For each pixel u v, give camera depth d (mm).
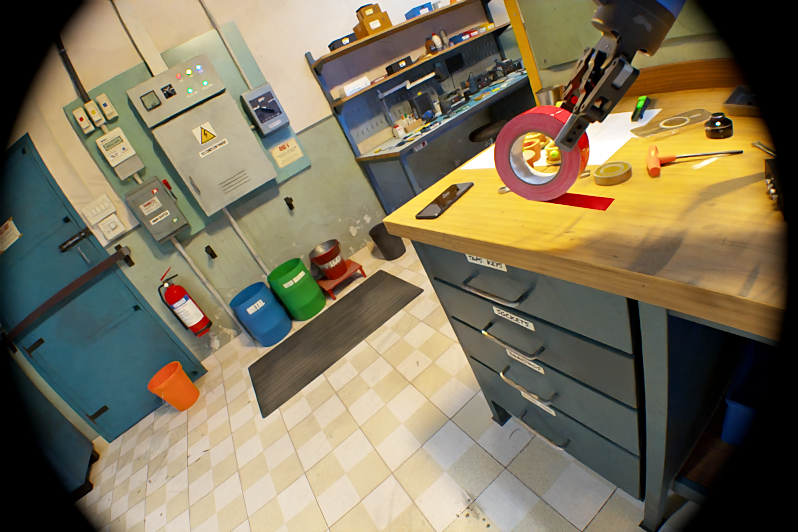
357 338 2119
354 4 2634
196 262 2450
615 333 511
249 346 2674
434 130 2342
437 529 1035
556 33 952
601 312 512
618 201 509
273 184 2582
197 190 2224
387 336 2011
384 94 2751
